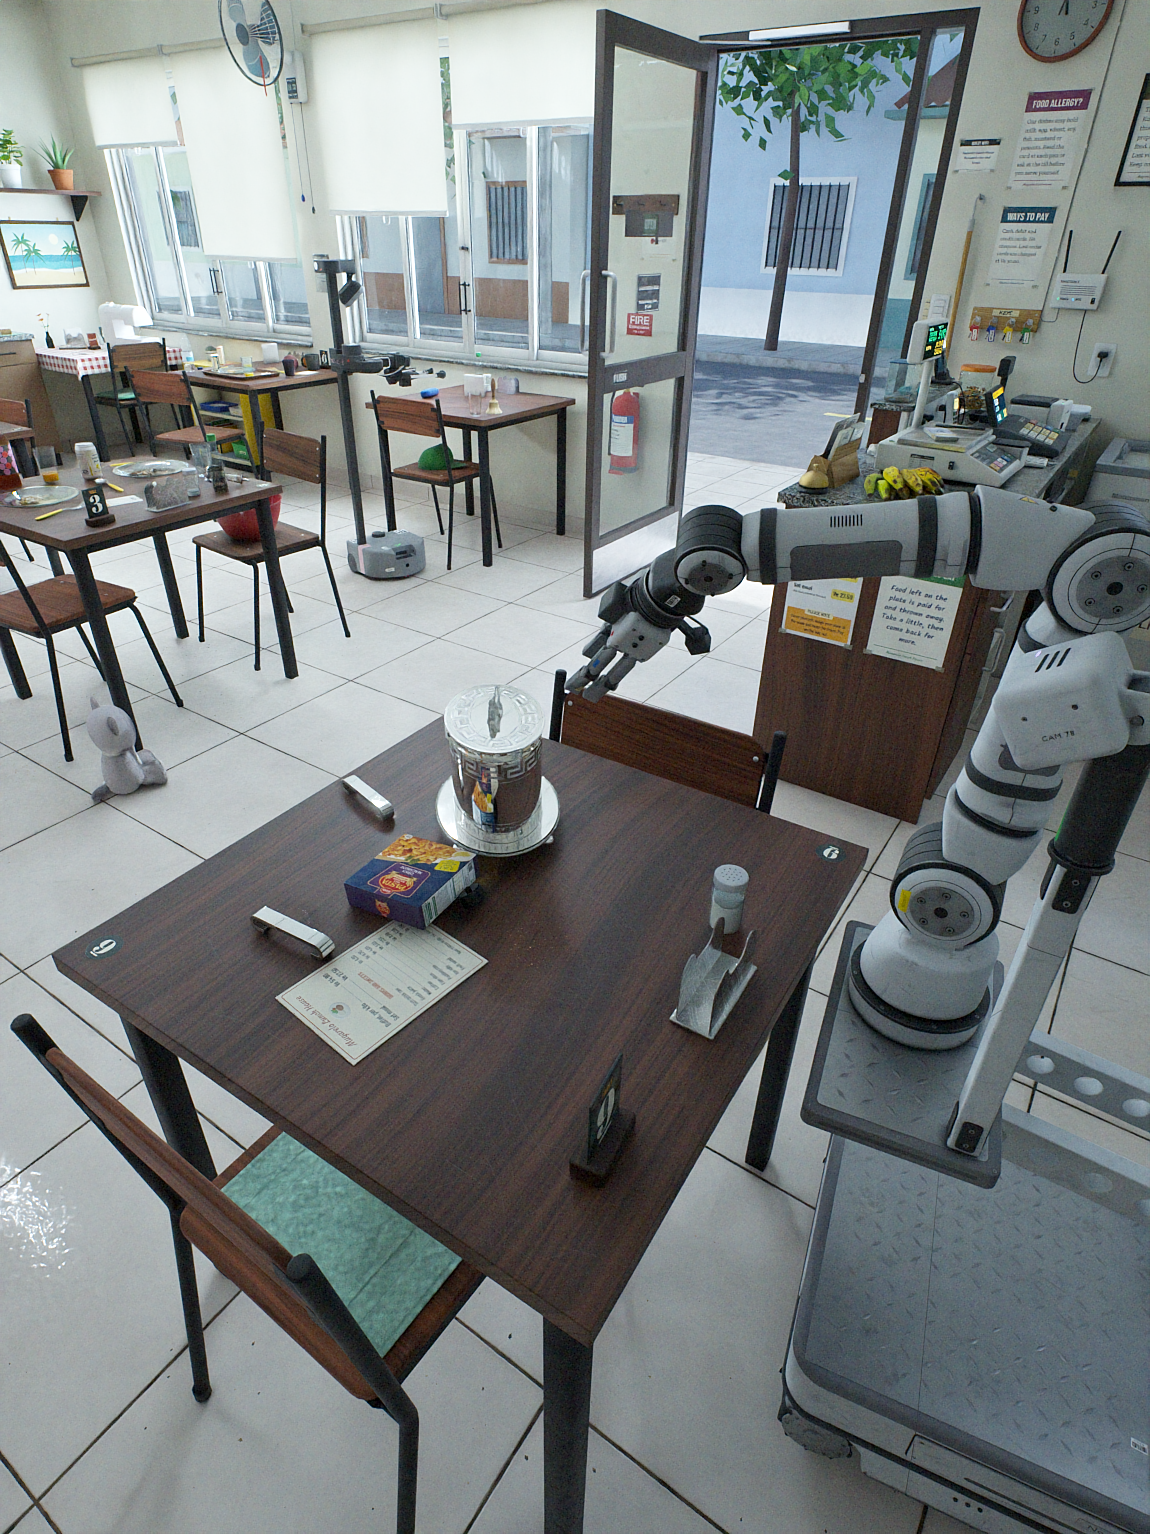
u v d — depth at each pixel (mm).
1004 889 972
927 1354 1169
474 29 4165
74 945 1097
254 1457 1260
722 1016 1006
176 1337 1394
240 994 1031
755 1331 1414
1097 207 3201
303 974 1060
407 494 5780
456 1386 1341
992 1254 1285
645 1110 903
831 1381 1142
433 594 4234
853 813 2683
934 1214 1336
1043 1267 1270
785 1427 1265
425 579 4413
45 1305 1432
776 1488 1237
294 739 3021
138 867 2409
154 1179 1086
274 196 5286
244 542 3440
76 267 6372
